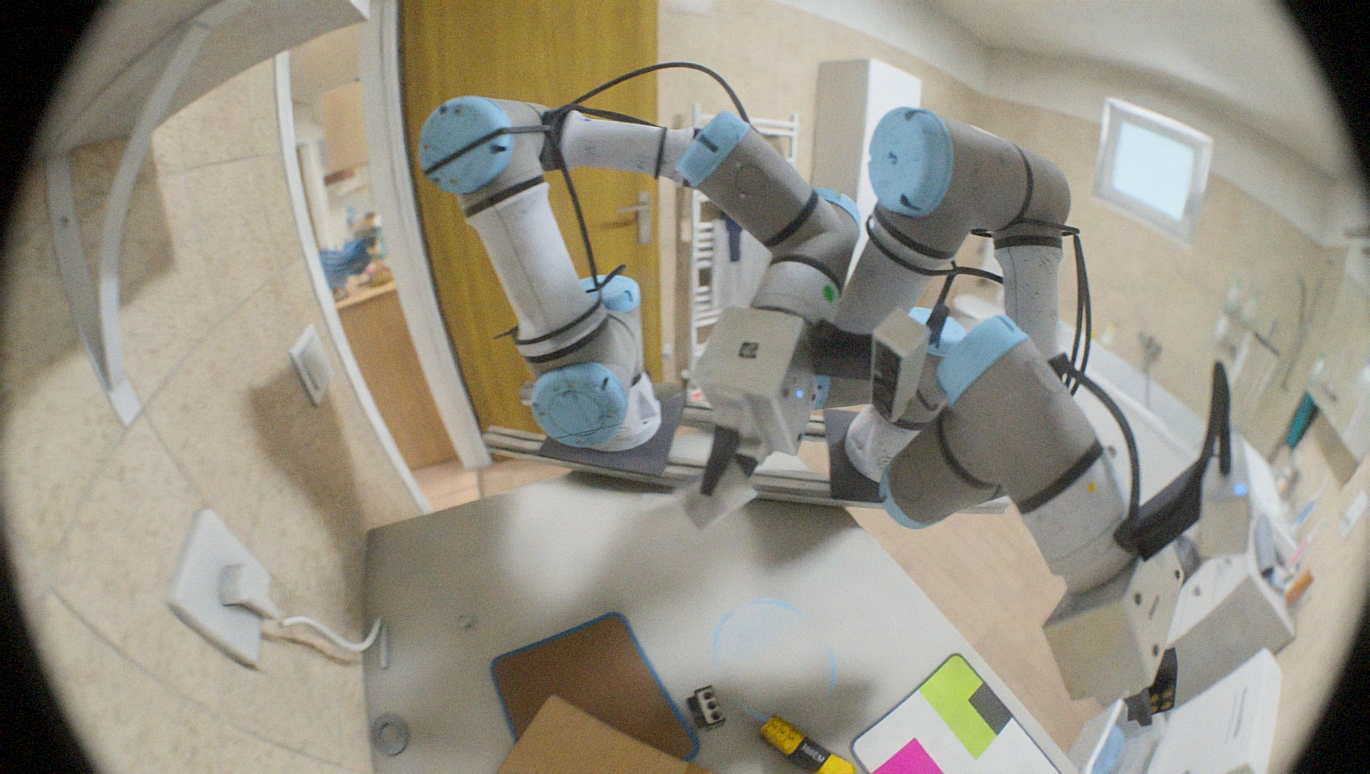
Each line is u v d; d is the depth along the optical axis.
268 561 0.202
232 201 0.193
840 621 0.370
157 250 0.097
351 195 4.170
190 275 0.143
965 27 1.562
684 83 1.313
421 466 1.680
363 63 0.692
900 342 0.200
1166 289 1.243
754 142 0.245
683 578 0.420
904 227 0.239
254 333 0.249
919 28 1.499
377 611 0.337
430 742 0.235
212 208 0.162
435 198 1.070
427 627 0.338
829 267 0.270
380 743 0.214
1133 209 1.352
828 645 0.349
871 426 0.489
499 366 1.511
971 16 1.361
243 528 0.182
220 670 0.092
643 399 0.534
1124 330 1.611
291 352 0.318
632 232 1.457
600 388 0.345
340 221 4.053
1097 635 0.097
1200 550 0.057
